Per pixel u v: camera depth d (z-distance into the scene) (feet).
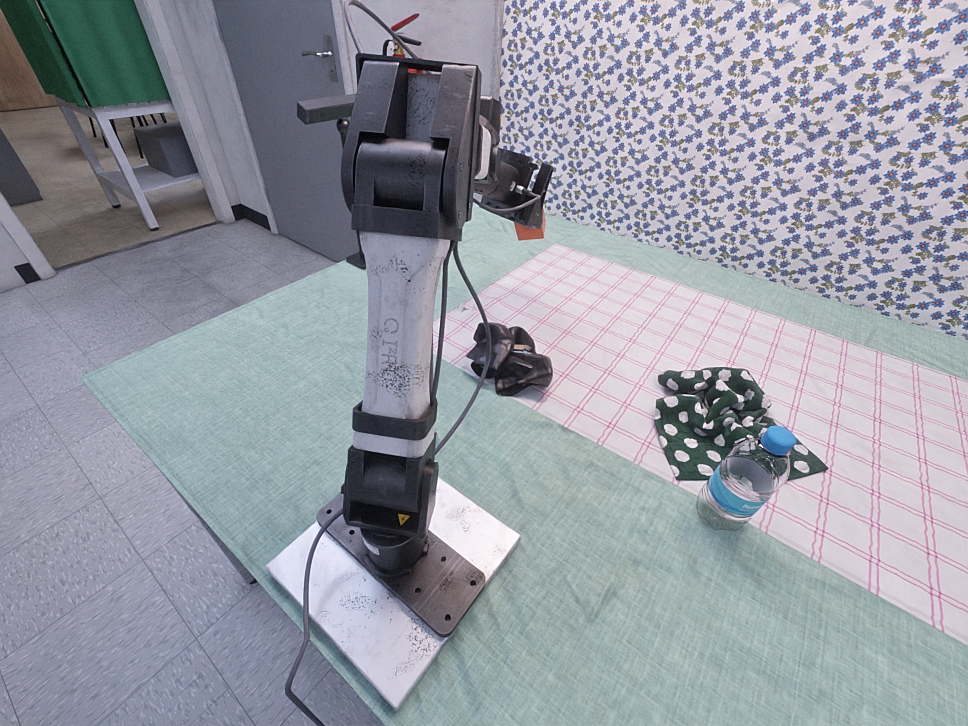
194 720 3.025
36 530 4.027
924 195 2.550
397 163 1.035
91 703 3.077
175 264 7.951
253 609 3.579
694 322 2.801
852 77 2.486
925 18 2.227
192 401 2.117
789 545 1.651
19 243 6.973
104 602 3.580
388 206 1.086
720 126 2.979
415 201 1.061
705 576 1.552
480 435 2.016
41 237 8.592
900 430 2.132
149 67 7.813
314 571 1.475
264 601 3.629
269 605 3.607
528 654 1.347
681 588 1.517
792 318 2.884
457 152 1.024
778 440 1.352
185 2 7.053
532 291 3.029
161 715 3.040
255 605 3.603
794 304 3.024
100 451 4.729
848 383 2.390
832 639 1.410
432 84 1.159
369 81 1.080
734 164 3.040
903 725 1.245
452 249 1.264
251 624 3.494
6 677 3.174
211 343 2.466
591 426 2.080
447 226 1.116
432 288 1.200
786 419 2.162
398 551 1.348
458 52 4.525
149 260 8.032
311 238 8.332
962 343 2.730
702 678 1.315
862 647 1.395
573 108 3.511
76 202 10.008
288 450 1.912
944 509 1.796
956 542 1.684
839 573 1.575
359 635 1.333
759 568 1.581
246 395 2.161
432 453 1.385
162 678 3.202
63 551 3.888
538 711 1.240
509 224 3.926
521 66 3.594
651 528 1.687
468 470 1.864
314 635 1.366
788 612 1.468
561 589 1.500
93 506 4.231
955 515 1.776
